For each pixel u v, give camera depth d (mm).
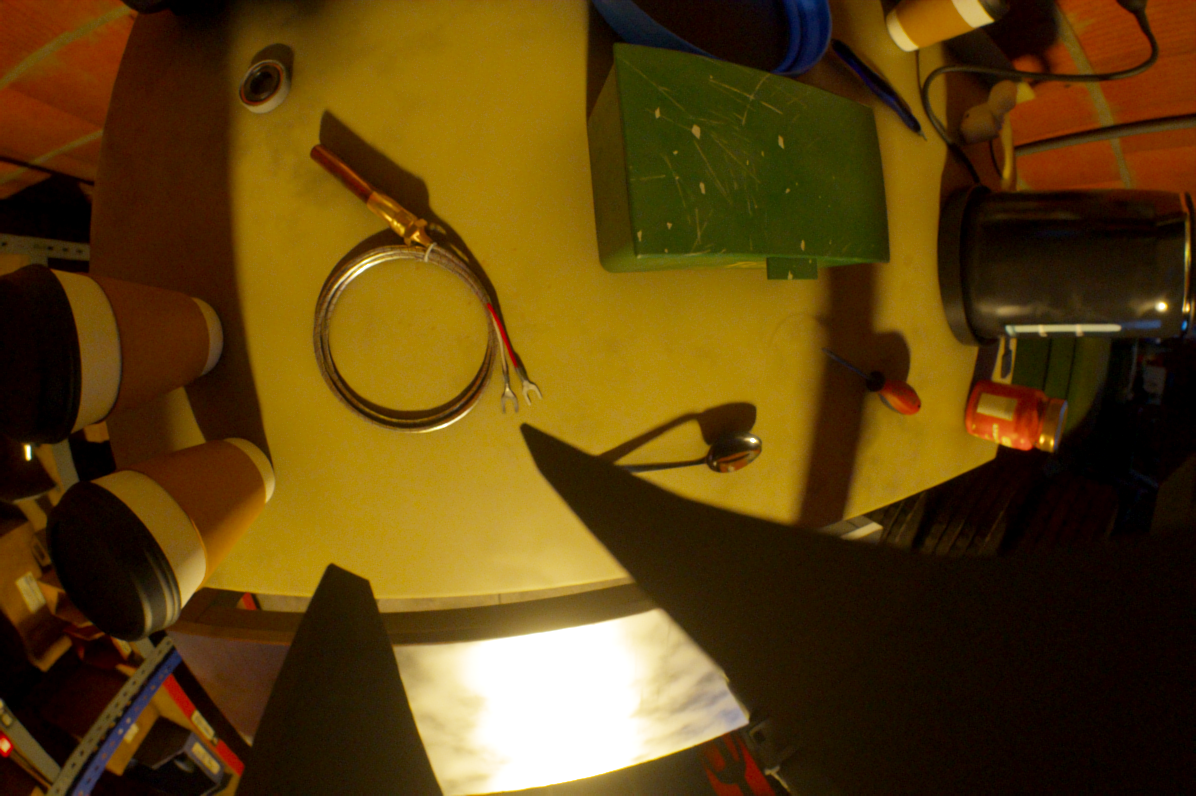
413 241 158
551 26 156
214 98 114
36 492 248
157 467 88
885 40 214
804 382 237
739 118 129
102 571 54
